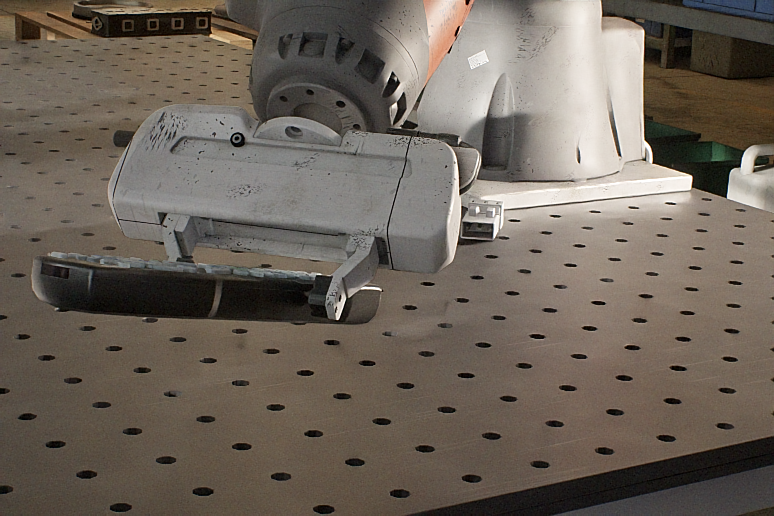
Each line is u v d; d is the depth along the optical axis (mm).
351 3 947
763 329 1263
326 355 1157
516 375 1132
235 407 1048
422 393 1089
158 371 1108
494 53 1666
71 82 2247
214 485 925
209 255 1403
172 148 934
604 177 1706
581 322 1260
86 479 925
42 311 1228
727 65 8086
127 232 931
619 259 1453
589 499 970
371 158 912
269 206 892
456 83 1691
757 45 8139
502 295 1323
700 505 1037
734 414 1075
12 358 1121
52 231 1459
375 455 979
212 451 974
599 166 1696
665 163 3970
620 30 1758
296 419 1032
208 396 1065
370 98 941
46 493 904
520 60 1661
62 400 1046
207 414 1033
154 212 910
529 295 1327
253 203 895
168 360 1131
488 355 1172
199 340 1177
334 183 899
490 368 1145
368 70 936
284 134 921
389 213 879
